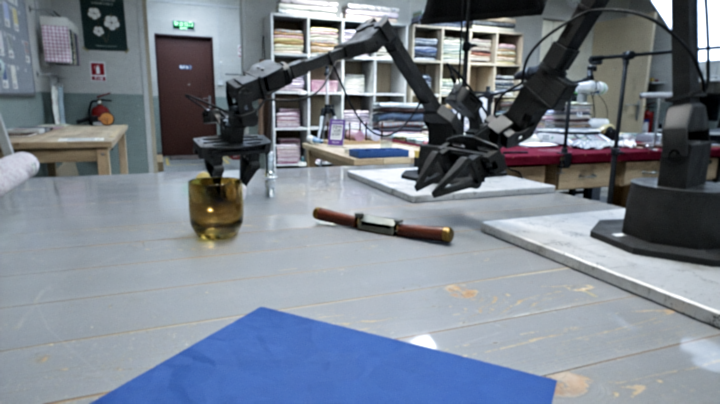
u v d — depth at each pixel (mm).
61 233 753
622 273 565
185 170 7108
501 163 760
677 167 646
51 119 3855
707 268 587
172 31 8411
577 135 3197
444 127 1208
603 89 4867
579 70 7343
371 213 916
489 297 530
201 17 8541
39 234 746
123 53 4434
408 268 618
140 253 662
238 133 957
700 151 659
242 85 905
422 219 876
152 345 418
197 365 386
